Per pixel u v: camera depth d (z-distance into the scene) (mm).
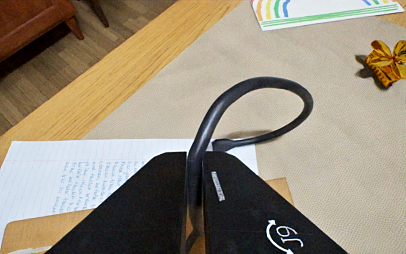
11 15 1025
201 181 104
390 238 204
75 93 299
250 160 243
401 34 313
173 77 301
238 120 266
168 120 272
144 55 322
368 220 212
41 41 1430
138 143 259
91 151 258
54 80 1279
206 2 367
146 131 267
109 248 58
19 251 207
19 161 257
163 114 276
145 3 1543
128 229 63
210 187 82
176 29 343
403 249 200
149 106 282
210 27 341
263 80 127
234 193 79
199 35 334
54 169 251
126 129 269
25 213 231
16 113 1192
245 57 309
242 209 71
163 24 349
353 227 210
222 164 98
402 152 239
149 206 72
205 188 81
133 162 249
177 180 86
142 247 58
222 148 242
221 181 85
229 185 83
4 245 215
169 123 270
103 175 244
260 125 262
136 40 337
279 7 348
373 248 202
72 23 1297
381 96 271
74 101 293
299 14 338
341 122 258
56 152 260
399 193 221
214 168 94
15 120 1172
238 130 261
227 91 111
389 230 207
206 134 101
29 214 230
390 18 329
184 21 350
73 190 238
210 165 97
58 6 1150
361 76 285
